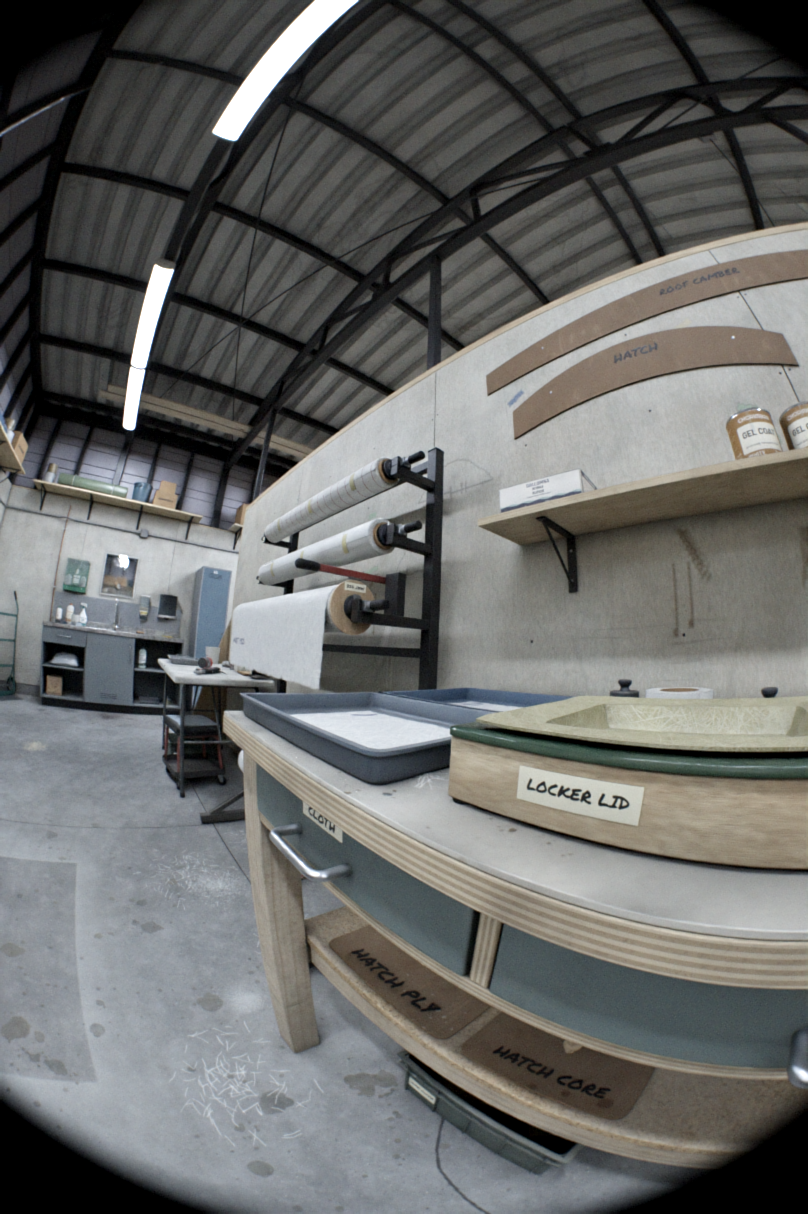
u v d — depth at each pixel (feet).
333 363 11.129
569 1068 0.513
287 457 17.120
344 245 7.022
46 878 1.946
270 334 9.488
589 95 2.197
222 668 8.230
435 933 0.656
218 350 9.937
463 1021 0.905
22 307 4.452
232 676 6.736
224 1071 0.768
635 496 2.125
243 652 4.812
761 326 1.675
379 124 3.644
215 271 7.148
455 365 4.504
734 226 3.984
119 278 5.893
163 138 2.629
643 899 0.363
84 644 9.518
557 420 3.272
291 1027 1.211
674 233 5.319
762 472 1.477
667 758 0.510
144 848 3.488
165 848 3.680
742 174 2.210
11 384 6.202
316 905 3.266
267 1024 1.378
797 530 1.630
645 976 0.314
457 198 5.423
